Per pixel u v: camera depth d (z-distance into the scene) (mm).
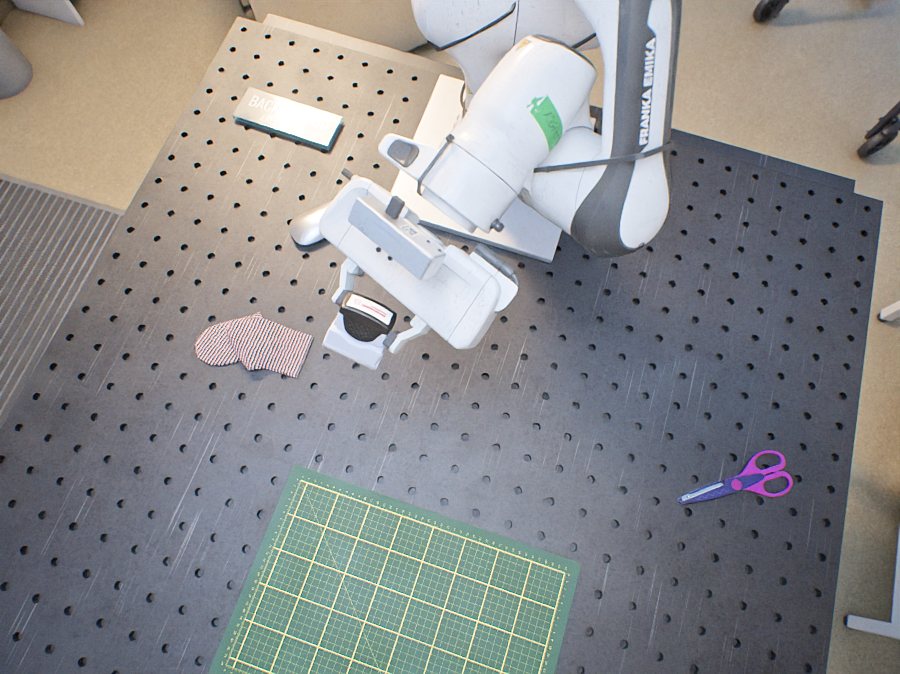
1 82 2074
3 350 1845
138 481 894
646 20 452
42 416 922
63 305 1894
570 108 532
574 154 560
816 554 880
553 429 930
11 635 827
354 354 615
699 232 1042
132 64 2193
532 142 529
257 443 915
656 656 845
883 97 2210
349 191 582
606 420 936
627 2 446
